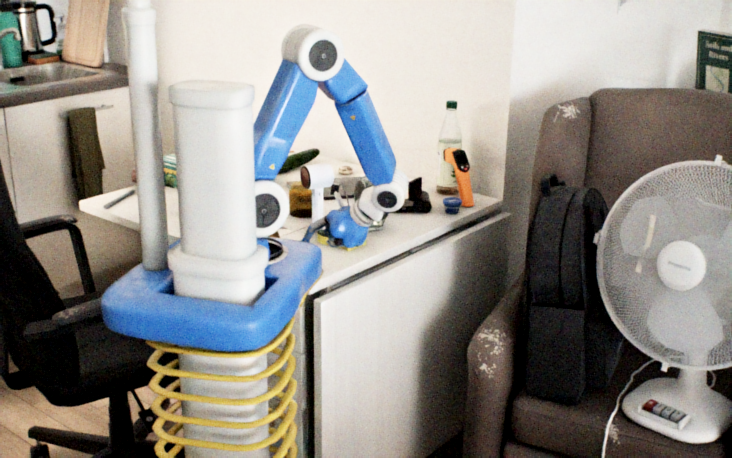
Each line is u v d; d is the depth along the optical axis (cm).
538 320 216.0
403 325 230.5
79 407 294.6
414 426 246.4
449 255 239.5
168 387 182.8
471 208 253.4
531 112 266.2
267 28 308.0
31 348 210.5
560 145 240.4
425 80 271.6
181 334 160.3
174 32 339.4
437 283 238.2
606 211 232.1
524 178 272.3
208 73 333.2
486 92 259.1
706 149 238.1
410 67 273.9
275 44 307.5
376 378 226.7
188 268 163.0
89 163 333.4
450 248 239.1
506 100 255.6
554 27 264.8
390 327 226.2
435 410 253.1
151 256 174.0
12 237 188.7
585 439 211.6
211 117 154.1
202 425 169.0
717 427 202.7
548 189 219.5
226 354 162.3
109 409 245.4
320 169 227.5
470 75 261.0
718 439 204.0
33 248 332.6
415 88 274.8
